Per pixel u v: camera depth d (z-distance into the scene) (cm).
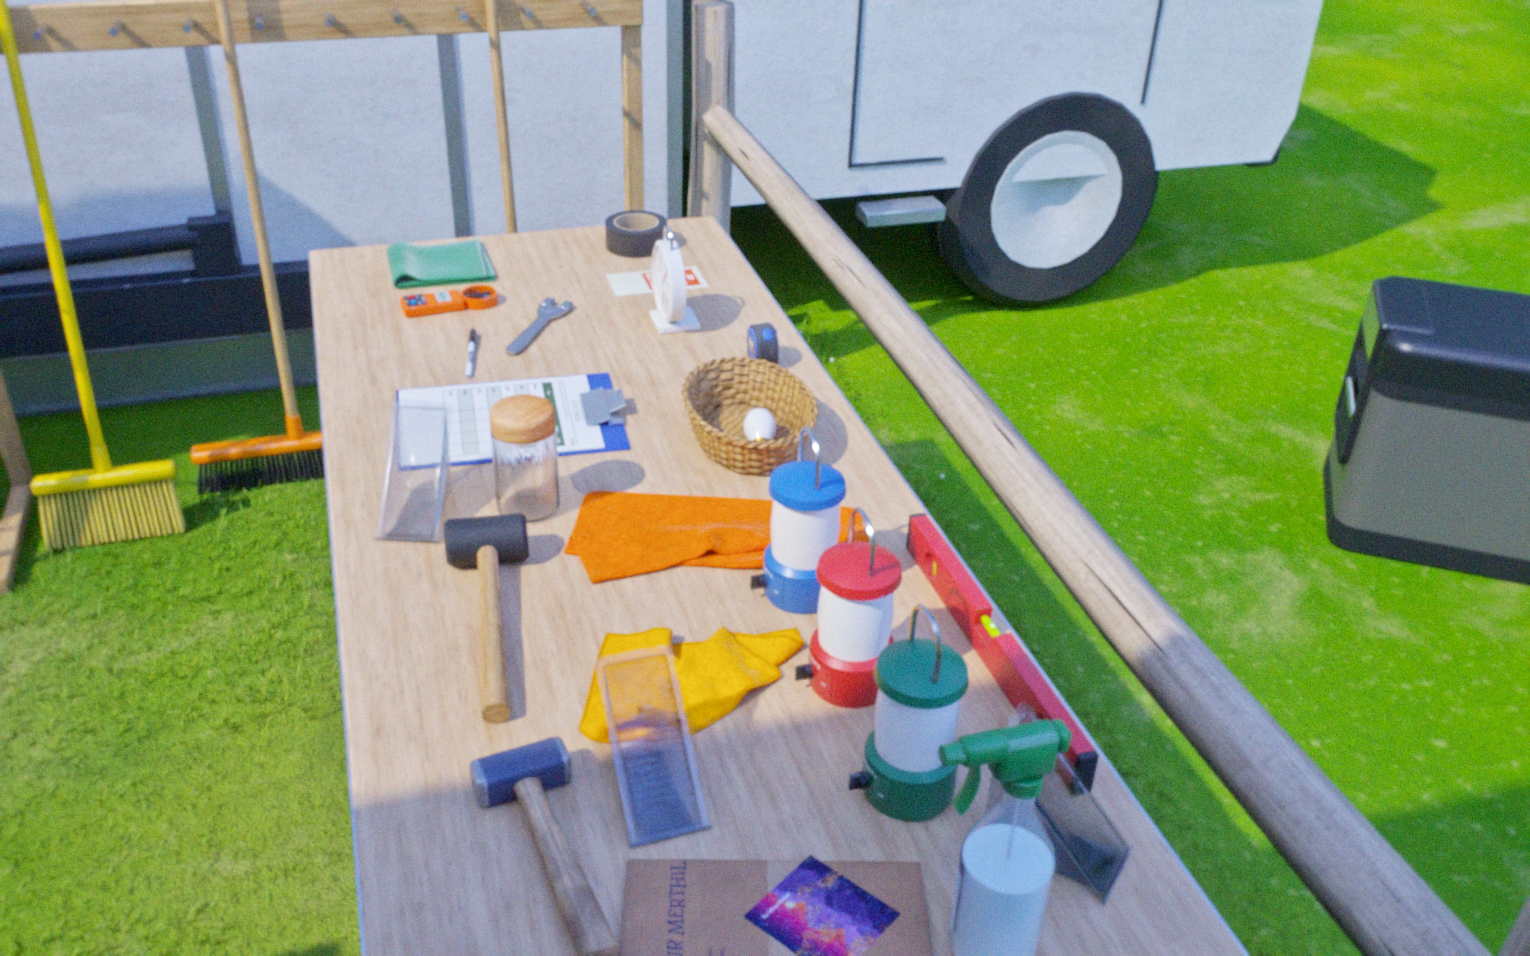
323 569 293.6
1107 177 396.3
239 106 276.4
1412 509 301.7
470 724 146.0
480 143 341.2
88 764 243.1
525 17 288.2
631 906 125.7
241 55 314.3
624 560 170.2
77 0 298.6
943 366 212.1
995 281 402.4
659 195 362.6
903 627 162.2
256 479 319.6
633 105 307.0
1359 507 305.4
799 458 160.3
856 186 373.6
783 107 355.4
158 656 268.1
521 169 347.8
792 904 126.6
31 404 340.7
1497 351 282.1
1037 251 402.5
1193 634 161.5
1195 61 385.0
